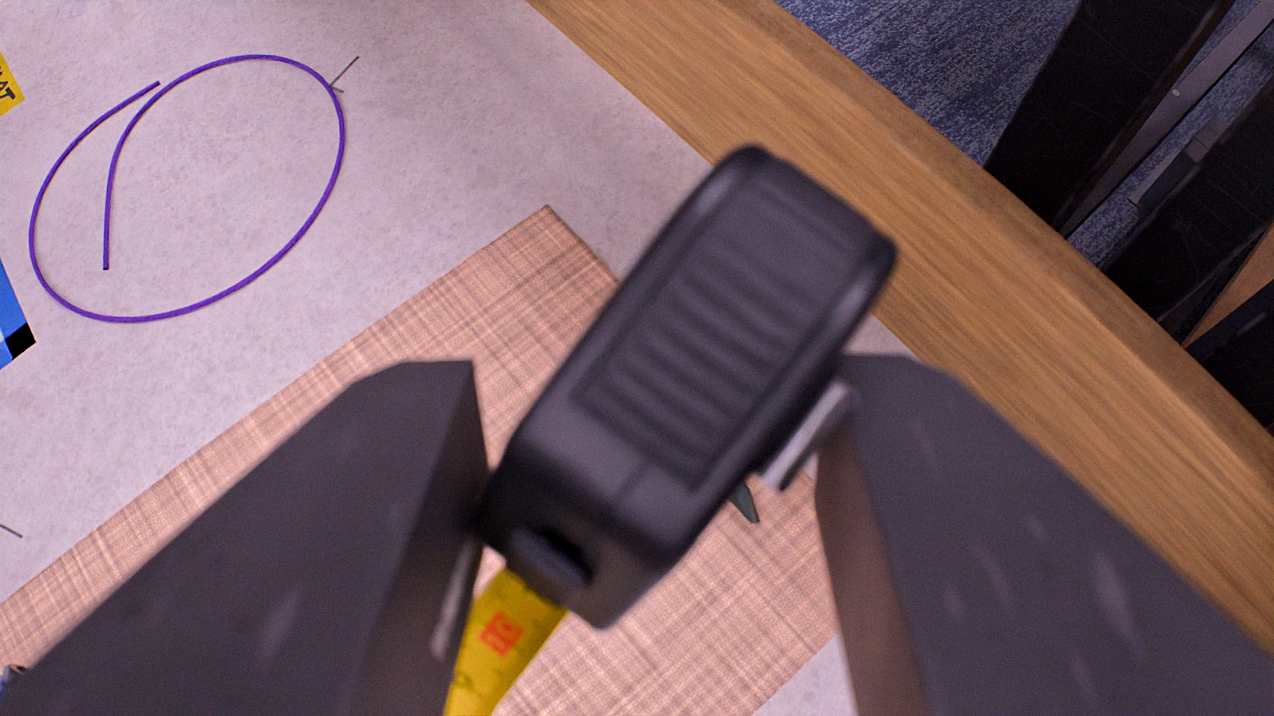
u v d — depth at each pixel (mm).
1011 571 72
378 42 422
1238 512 247
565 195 382
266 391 337
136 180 382
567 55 420
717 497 80
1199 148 941
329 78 411
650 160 392
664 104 391
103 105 403
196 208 375
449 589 92
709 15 320
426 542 84
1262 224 275
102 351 342
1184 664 61
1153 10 297
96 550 303
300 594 72
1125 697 59
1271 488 231
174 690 62
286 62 414
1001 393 319
